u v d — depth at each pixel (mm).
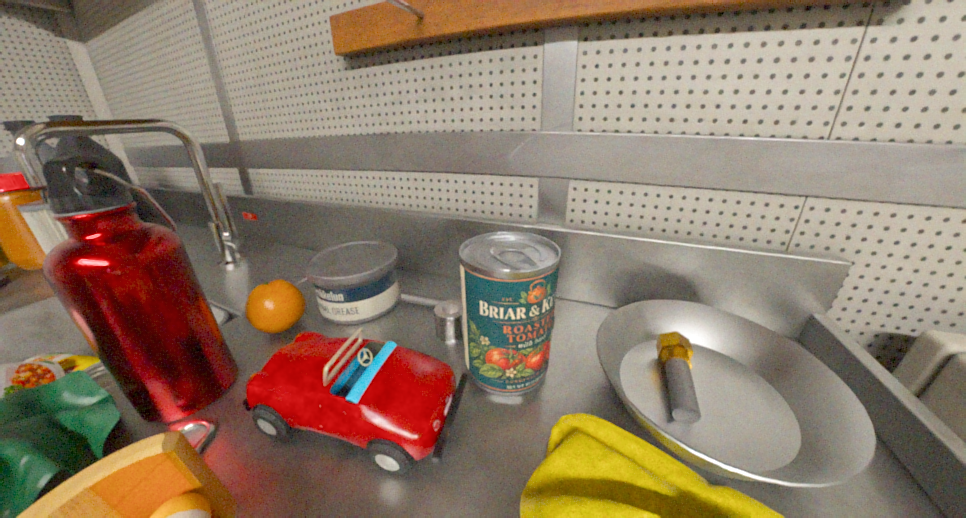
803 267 226
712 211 252
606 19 222
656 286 280
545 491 137
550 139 281
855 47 180
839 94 192
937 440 131
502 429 185
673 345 206
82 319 148
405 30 274
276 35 362
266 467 161
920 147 181
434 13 259
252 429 183
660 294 281
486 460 167
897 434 151
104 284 146
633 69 237
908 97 178
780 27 192
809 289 229
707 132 233
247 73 406
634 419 180
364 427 153
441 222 349
